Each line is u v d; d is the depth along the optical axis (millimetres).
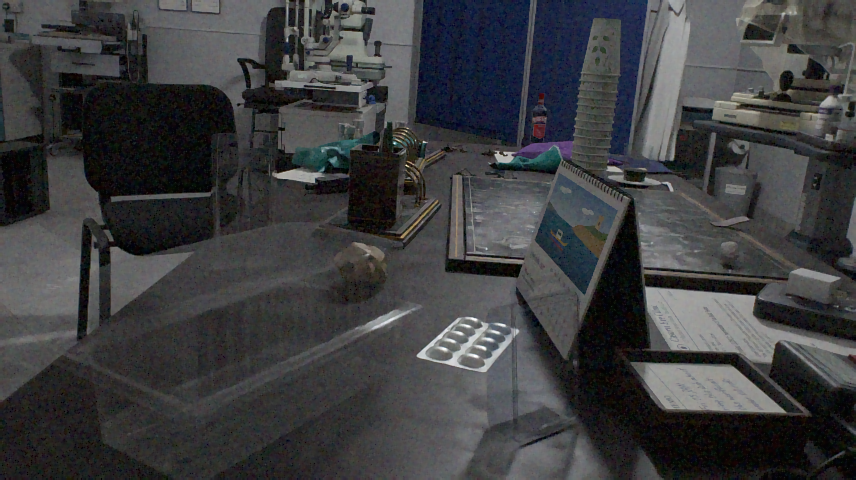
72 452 458
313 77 3761
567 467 481
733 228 1164
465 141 5879
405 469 466
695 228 1133
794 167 4594
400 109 5837
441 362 626
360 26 4194
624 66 3710
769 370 659
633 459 497
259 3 5678
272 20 5573
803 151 2141
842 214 2376
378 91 5056
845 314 754
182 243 2036
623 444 515
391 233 974
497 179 1437
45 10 5754
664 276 883
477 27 4998
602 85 1471
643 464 491
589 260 646
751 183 4905
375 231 977
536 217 1130
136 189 2366
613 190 639
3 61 5368
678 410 505
